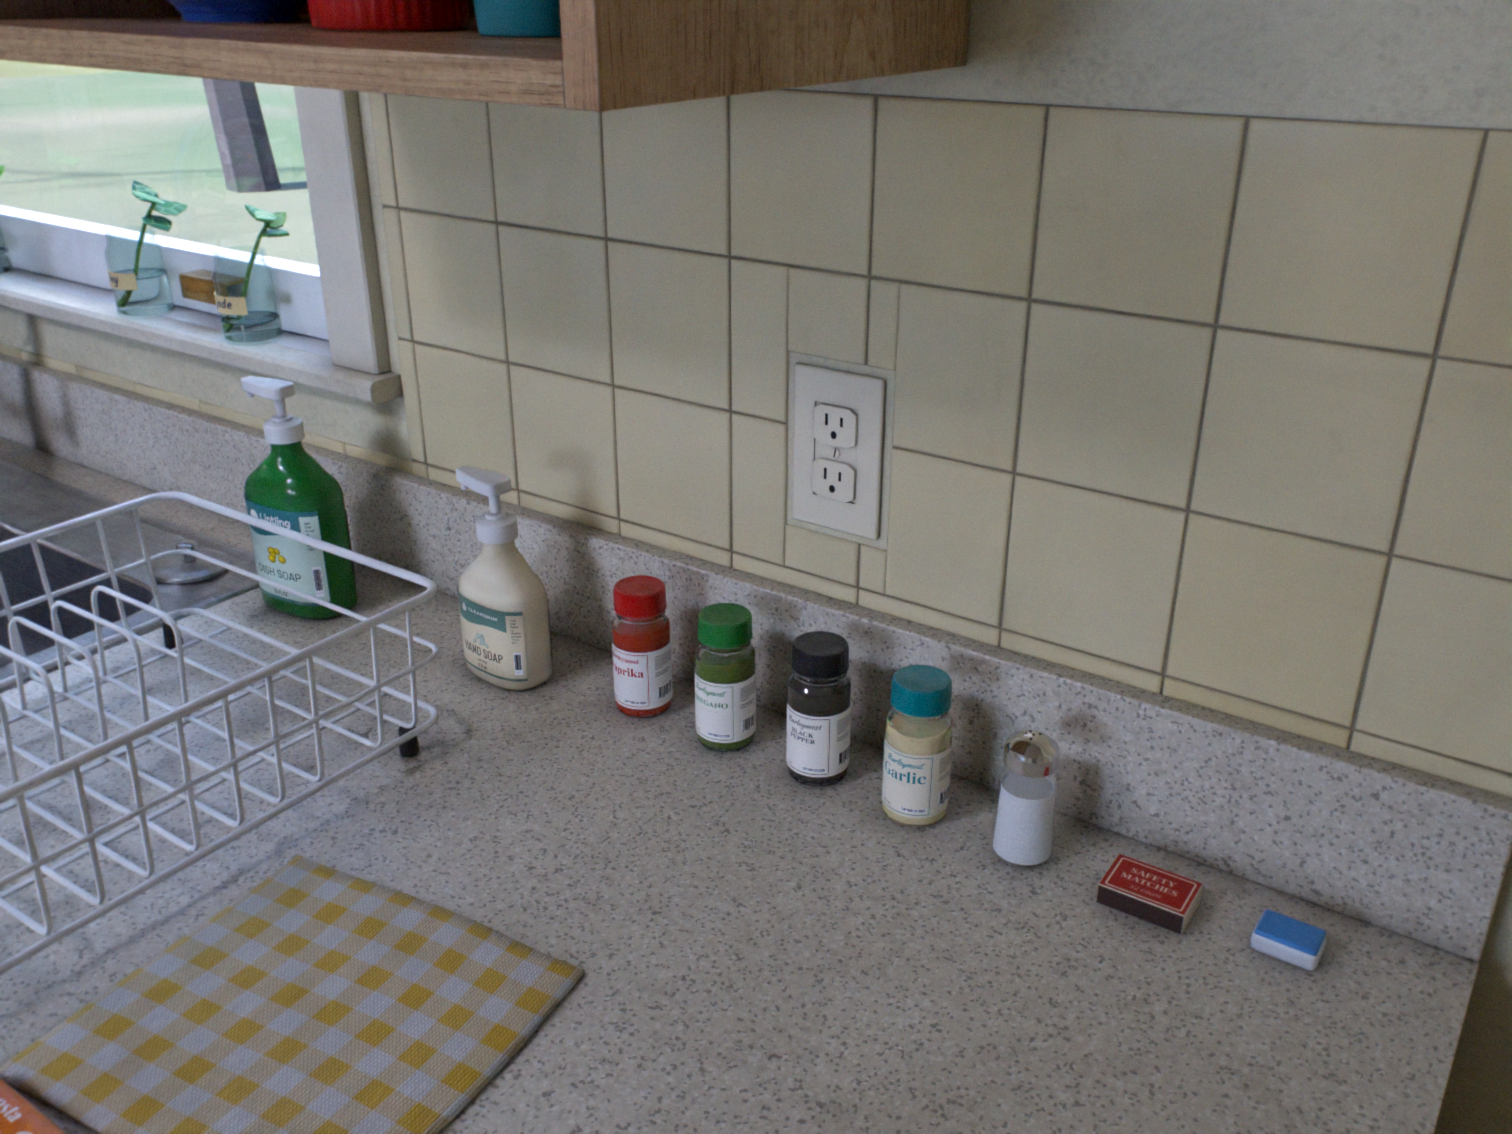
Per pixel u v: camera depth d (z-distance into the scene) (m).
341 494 1.102
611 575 1.040
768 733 0.961
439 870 0.814
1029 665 0.850
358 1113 0.640
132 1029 0.690
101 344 1.395
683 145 0.883
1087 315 0.762
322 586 1.107
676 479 0.990
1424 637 0.716
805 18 0.611
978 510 0.848
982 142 0.763
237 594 1.167
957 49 0.739
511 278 1.016
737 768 0.919
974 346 0.810
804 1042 0.686
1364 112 0.650
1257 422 0.728
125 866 0.783
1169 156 0.707
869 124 0.800
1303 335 0.699
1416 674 0.726
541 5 0.661
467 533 1.124
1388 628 0.726
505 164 0.980
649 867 0.818
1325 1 0.643
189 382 1.325
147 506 1.358
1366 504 0.710
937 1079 0.664
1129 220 0.730
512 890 0.797
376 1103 0.645
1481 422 0.665
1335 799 0.758
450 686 1.022
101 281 1.409
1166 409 0.755
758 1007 0.708
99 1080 0.659
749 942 0.755
